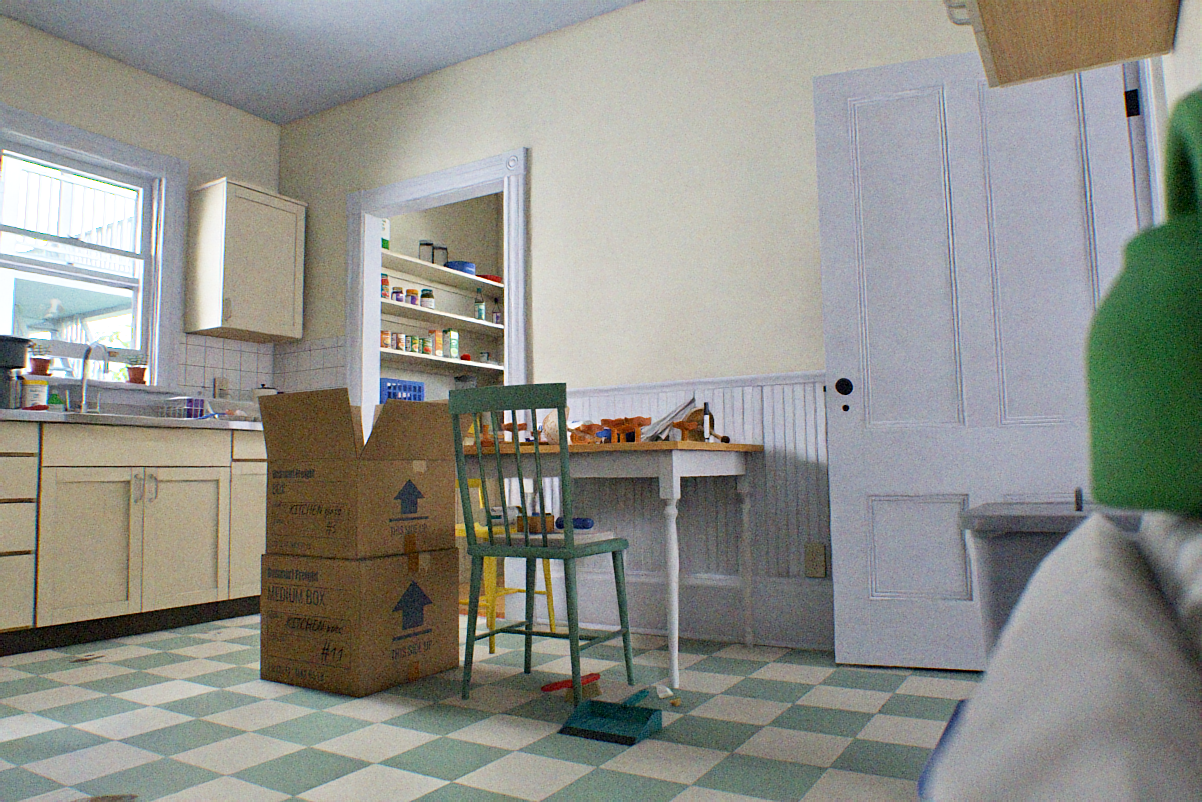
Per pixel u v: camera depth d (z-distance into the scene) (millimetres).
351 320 4370
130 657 2970
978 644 2586
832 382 2811
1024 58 1483
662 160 3499
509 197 3883
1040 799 95
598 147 3669
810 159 3167
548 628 3496
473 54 4050
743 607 3159
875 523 2735
